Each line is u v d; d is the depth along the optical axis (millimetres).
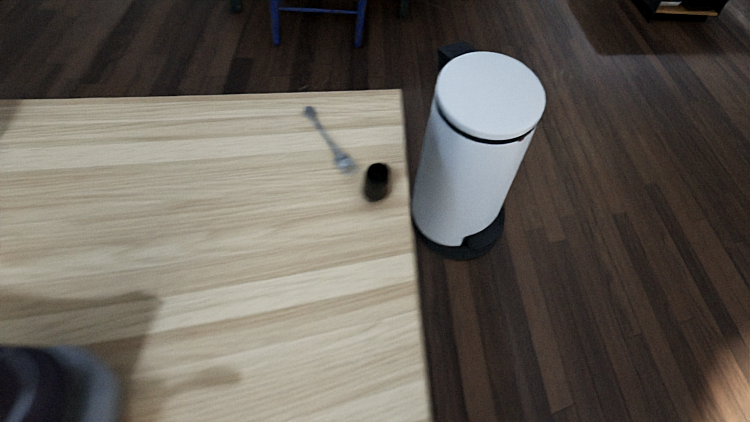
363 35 2244
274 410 489
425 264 1440
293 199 700
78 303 500
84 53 1626
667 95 2670
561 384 1278
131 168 649
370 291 629
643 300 1575
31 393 341
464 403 1167
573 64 2623
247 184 694
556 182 1887
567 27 2938
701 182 2160
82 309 497
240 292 573
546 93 2336
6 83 1422
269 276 601
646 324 1506
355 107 889
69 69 1551
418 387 555
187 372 488
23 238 528
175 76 1689
